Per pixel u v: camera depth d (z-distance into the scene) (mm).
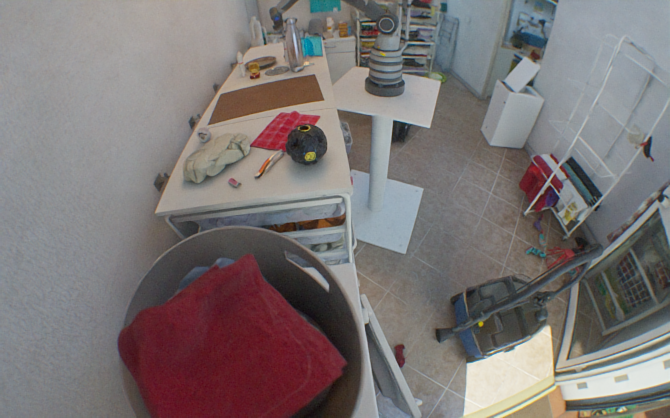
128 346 218
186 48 933
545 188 1491
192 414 192
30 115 219
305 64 1234
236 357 256
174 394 201
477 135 2525
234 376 241
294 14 2400
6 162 168
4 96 132
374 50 974
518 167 2186
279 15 941
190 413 192
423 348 1249
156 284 389
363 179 2094
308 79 1106
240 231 441
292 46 1070
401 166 2204
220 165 675
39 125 252
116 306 476
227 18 1422
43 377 162
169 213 622
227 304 301
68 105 336
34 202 252
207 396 218
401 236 1728
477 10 2486
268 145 765
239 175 688
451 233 1738
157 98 756
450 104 2978
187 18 887
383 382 691
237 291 315
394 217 1834
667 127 660
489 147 2387
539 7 2953
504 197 1938
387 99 1087
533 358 1098
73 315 316
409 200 1933
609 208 1330
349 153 2339
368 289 1506
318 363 259
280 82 1107
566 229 1584
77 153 390
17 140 193
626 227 908
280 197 637
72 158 373
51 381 178
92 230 439
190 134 1040
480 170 2157
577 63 1352
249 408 216
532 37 3114
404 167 2195
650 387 322
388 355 671
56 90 285
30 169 239
